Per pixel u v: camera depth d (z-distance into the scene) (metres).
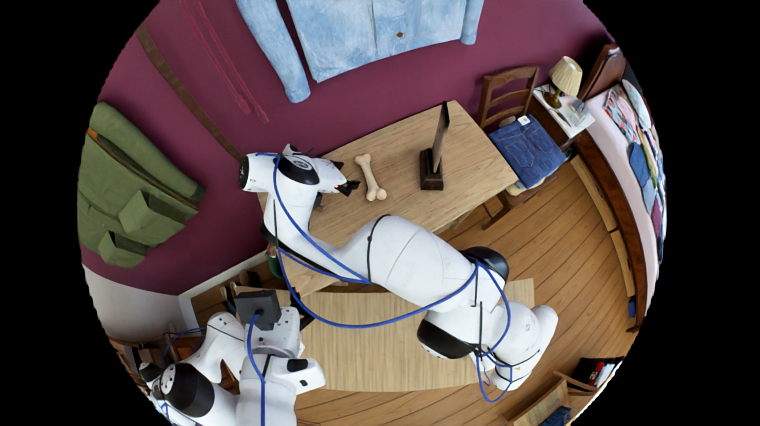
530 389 1.100
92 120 0.172
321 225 0.835
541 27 0.709
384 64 0.684
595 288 1.275
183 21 0.270
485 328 0.358
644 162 0.876
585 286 1.301
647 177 0.854
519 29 0.704
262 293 0.350
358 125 0.898
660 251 0.627
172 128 0.484
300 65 0.490
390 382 0.777
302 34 0.414
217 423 0.179
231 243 1.177
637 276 0.956
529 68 0.882
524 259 1.443
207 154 0.639
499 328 0.347
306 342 0.853
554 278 1.367
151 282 1.025
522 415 0.886
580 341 1.151
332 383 0.788
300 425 1.152
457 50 0.736
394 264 0.343
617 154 1.046
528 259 1.439
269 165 0.461
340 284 1.258
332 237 0.818
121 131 0.301
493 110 1.263
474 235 1.534
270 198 0.461
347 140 0.948
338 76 0.654
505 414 1.056
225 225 1.012
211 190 0.779
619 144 1.012
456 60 0.784
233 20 0.353
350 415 1.182
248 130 0.659
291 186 0.441
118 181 0.378
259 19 0.333
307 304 0.906
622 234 1.152
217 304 1.491
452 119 0.946
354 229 0.821
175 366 0.199
